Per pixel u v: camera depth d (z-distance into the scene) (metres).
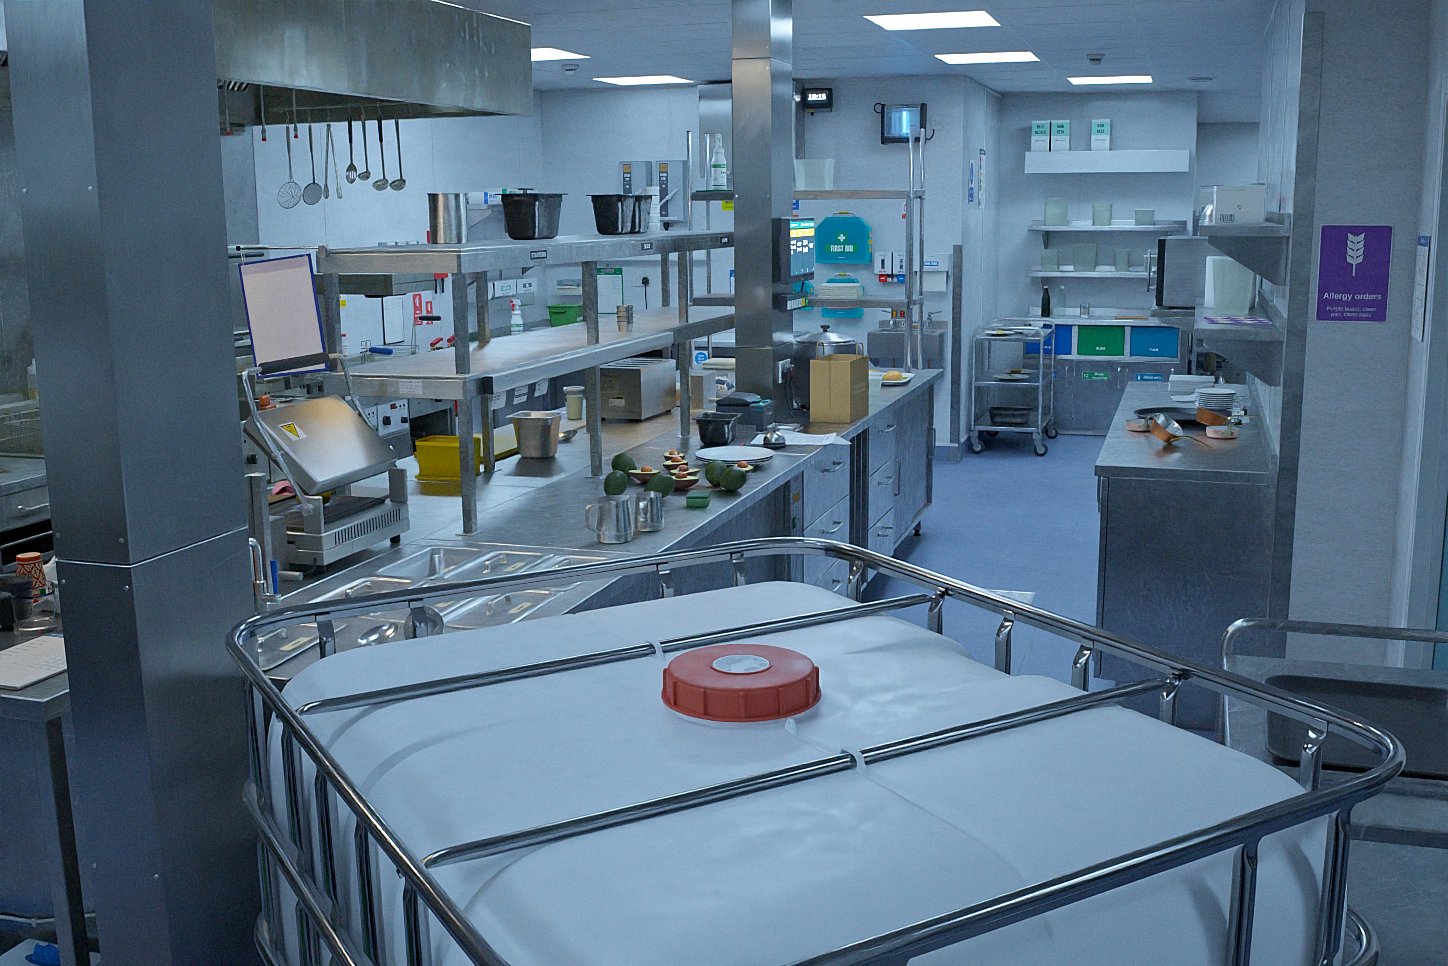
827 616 2.110
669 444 5.257
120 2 2.197
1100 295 11.162
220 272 2.468
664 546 3.674
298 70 4.938
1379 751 1.544
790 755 1.594
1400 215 4.199
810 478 5.124
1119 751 1.592
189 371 2.404
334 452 3.511
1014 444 10.635
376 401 6.872
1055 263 11.223
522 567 3.459
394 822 1.563
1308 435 4.396
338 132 7.908
